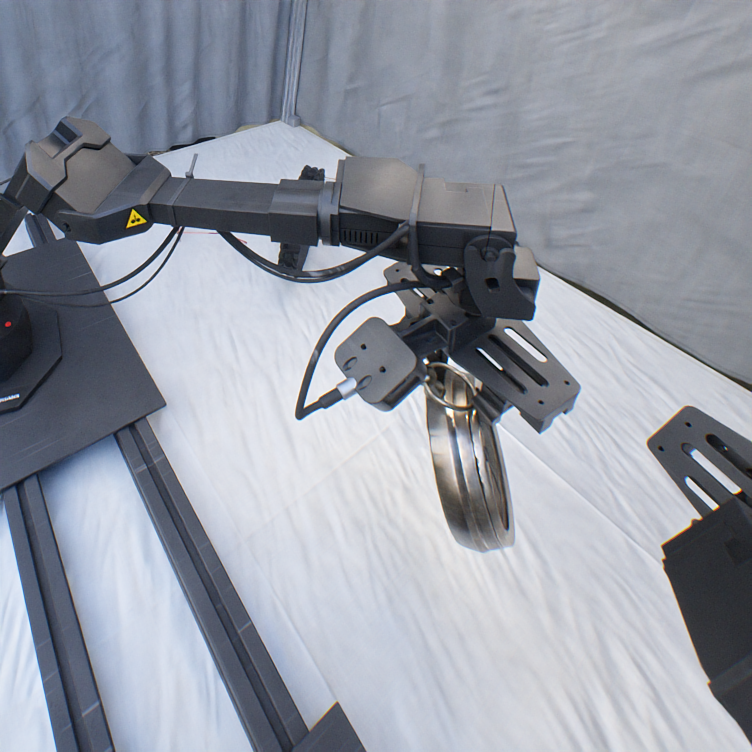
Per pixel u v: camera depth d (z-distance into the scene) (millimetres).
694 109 616
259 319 743
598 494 495
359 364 306
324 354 681
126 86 1097
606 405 591
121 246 901
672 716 342
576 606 408
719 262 610
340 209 306
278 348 692
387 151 1127
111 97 1103
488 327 321
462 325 303
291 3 1266
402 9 999
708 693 352
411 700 358
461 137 939
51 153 405
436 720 347
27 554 424
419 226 279
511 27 815
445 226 273
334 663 380
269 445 560
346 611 413
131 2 1024
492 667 374
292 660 383
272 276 830
